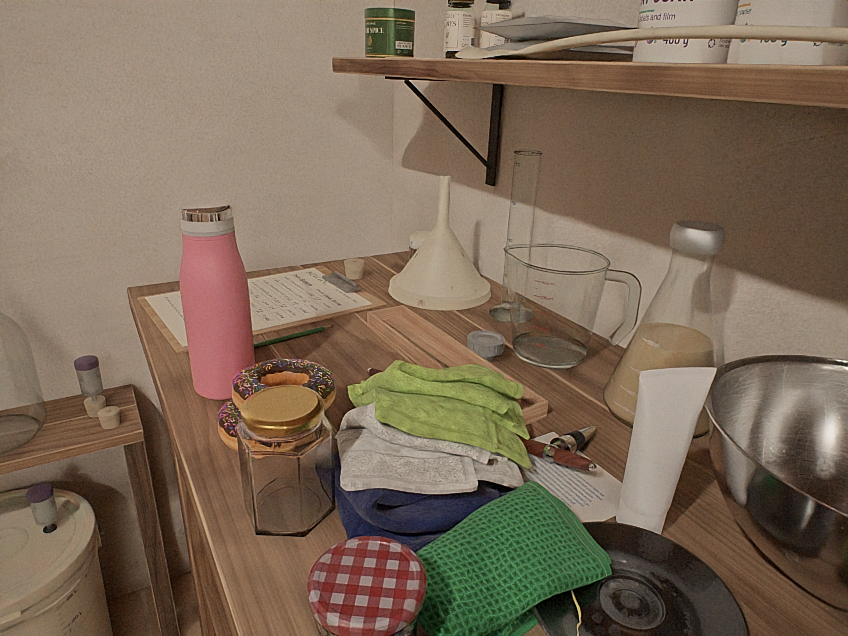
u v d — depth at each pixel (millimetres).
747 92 397
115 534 1359
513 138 988
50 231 1077
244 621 409
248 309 658
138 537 1392
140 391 1268
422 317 917
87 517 1109
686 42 567
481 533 438
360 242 1409
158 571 1220
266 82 1173
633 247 809
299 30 1169
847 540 360
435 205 1242
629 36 504
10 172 1015
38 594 962
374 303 953
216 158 1177
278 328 851
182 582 1471
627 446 619
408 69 771
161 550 1205
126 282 1175
